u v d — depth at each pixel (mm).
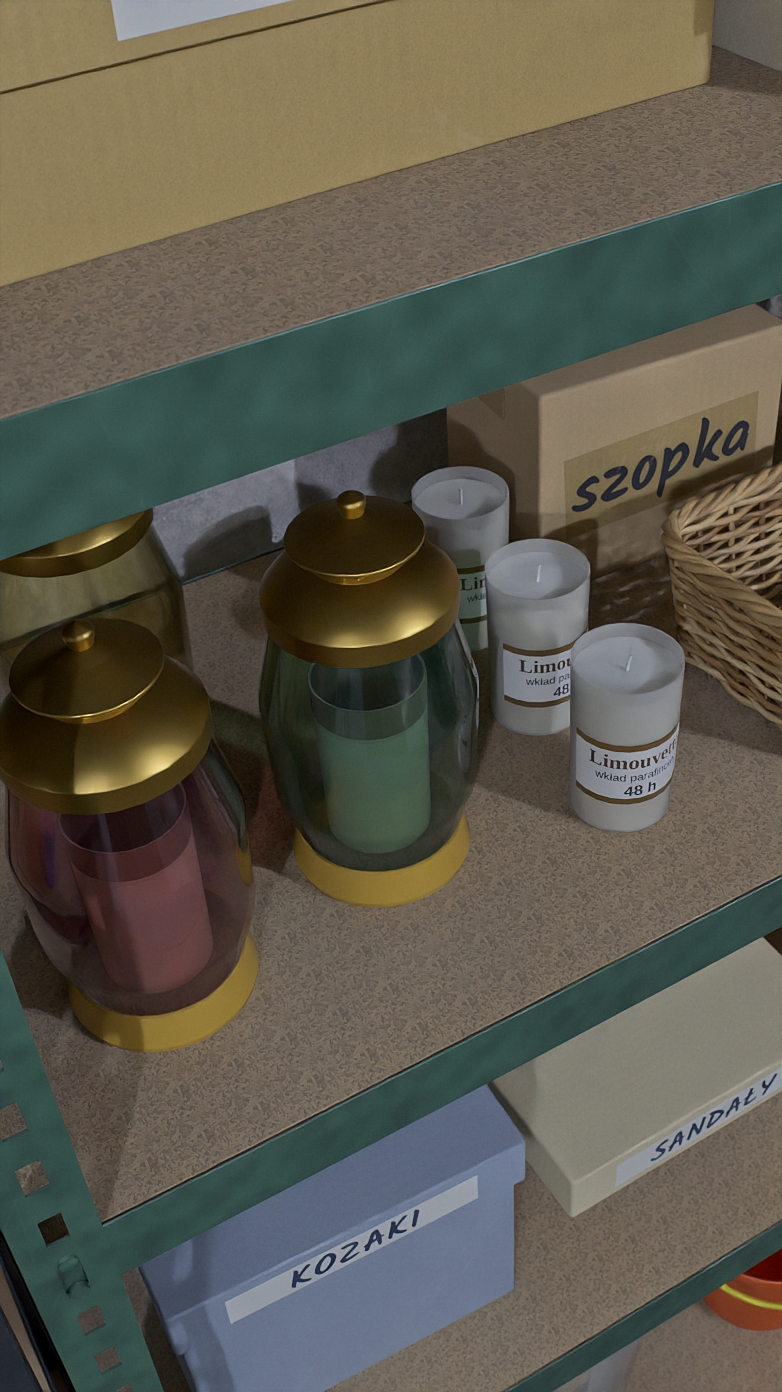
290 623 627
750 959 1014
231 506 963
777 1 538
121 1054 666
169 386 400
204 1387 847
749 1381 1323
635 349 849
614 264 455
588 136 511
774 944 1173
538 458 841
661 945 700
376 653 620
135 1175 619
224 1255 805
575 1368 950
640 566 925
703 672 844
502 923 712
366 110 476
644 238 455
